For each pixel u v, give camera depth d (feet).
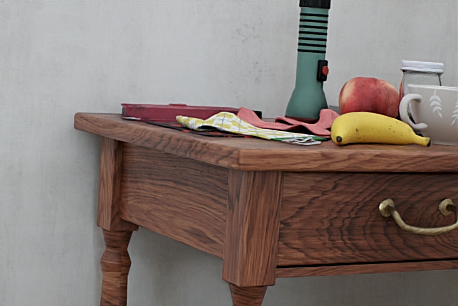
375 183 4.816
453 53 6.928
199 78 6.131
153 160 5.324
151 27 5.966
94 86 5.852
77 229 5.893
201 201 4.921
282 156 4.433
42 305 5.845
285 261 4.646
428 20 6.811
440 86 5.469
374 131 4.932
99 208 5.736
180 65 6.070
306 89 5.830
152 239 6.103
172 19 6.018
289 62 6.385
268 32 6.300
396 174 4.864
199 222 4.934
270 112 6.362
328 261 4.747
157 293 6.152
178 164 5.108
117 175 5.622
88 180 5.893
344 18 6.526
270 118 6.267
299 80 5.850
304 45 5.822
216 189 4.810
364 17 6.590
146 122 5.281
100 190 5.728
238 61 6.232
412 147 4.939
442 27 6.867
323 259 4.733
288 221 4.631
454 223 4.910
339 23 6.513
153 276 6.130
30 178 5.742
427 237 4.981
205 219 4.888
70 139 5.822
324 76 5.851
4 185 5.681
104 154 5.691
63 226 5.855
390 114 5.808
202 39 6.114
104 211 5.683
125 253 5.717
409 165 4.729
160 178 5.259
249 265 4.544
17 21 5.619
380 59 6.675
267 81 6.331
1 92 5.621
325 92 6.519
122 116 5.589
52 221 5.823
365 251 4.830
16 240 5.741
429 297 7.047
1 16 5.577
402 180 4.882
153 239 6.106
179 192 5.096
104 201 5.684
